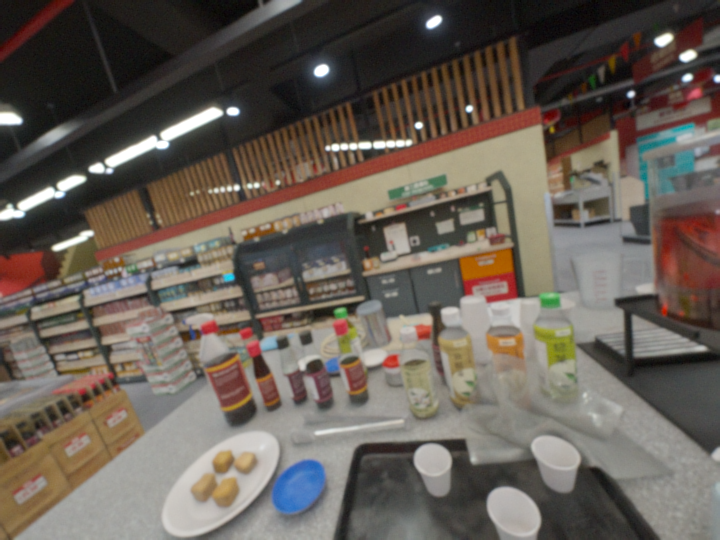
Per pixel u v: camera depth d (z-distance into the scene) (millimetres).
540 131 2232
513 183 2373
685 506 281
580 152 6800
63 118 2676
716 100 7393
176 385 2876
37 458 1223
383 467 424
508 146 2314
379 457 444
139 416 2578
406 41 2880
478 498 343
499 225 2484
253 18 1364
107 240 3728
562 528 290
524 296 2066
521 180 2353
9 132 2669
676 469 317
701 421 358
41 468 1230
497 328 491
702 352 454
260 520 389
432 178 2480
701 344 316
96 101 2533
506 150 2324
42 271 8396
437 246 2549
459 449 417
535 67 2914
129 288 3126
